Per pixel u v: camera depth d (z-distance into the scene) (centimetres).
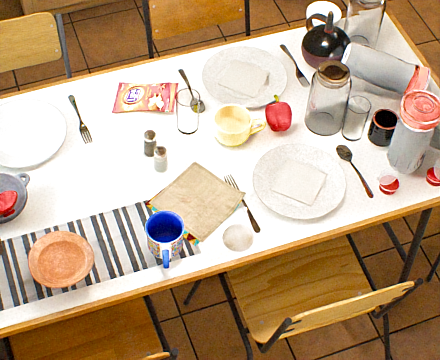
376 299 195.0
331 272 232.6
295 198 211.1
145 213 207.9
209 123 226.6
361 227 209.2
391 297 199.8
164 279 196.9
